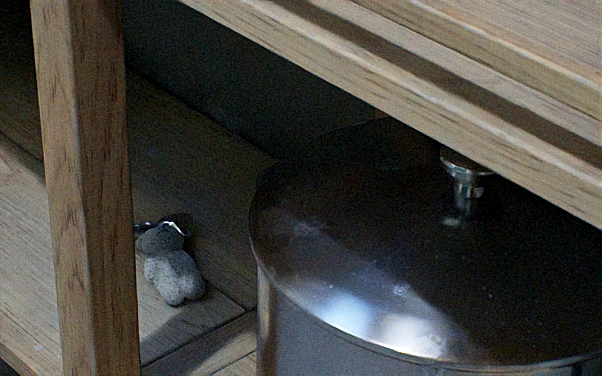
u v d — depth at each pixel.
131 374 0.917
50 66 0.789
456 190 0.770
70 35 0.763
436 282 0.716
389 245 0.737
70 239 0.847
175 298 1.027
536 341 0.695
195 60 1.265
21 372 0.991
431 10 0.547
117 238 0.854
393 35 0.615
